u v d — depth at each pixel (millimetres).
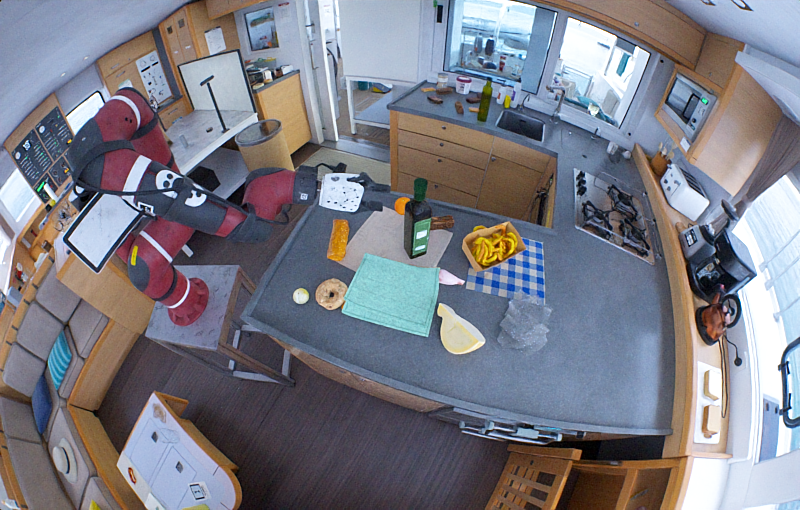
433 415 1054
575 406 548
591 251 855
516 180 1499
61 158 1146
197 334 745
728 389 413
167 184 347
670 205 1000
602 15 710
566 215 961
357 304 717
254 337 1553
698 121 619
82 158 204
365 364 634
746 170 503
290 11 1620
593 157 1273
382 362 638
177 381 1301
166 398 1015
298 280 771
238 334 1420
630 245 870
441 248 848
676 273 735
